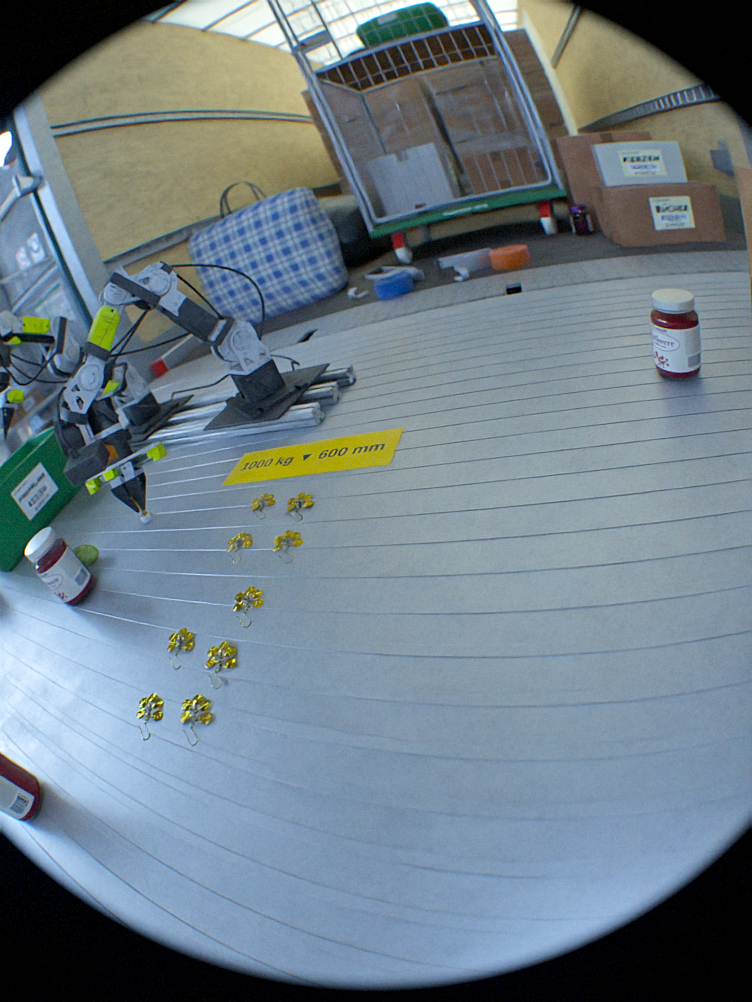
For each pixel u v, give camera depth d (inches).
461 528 18.89
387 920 7.45
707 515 14.10
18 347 148.75
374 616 16.74
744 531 12.76
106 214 61.14
